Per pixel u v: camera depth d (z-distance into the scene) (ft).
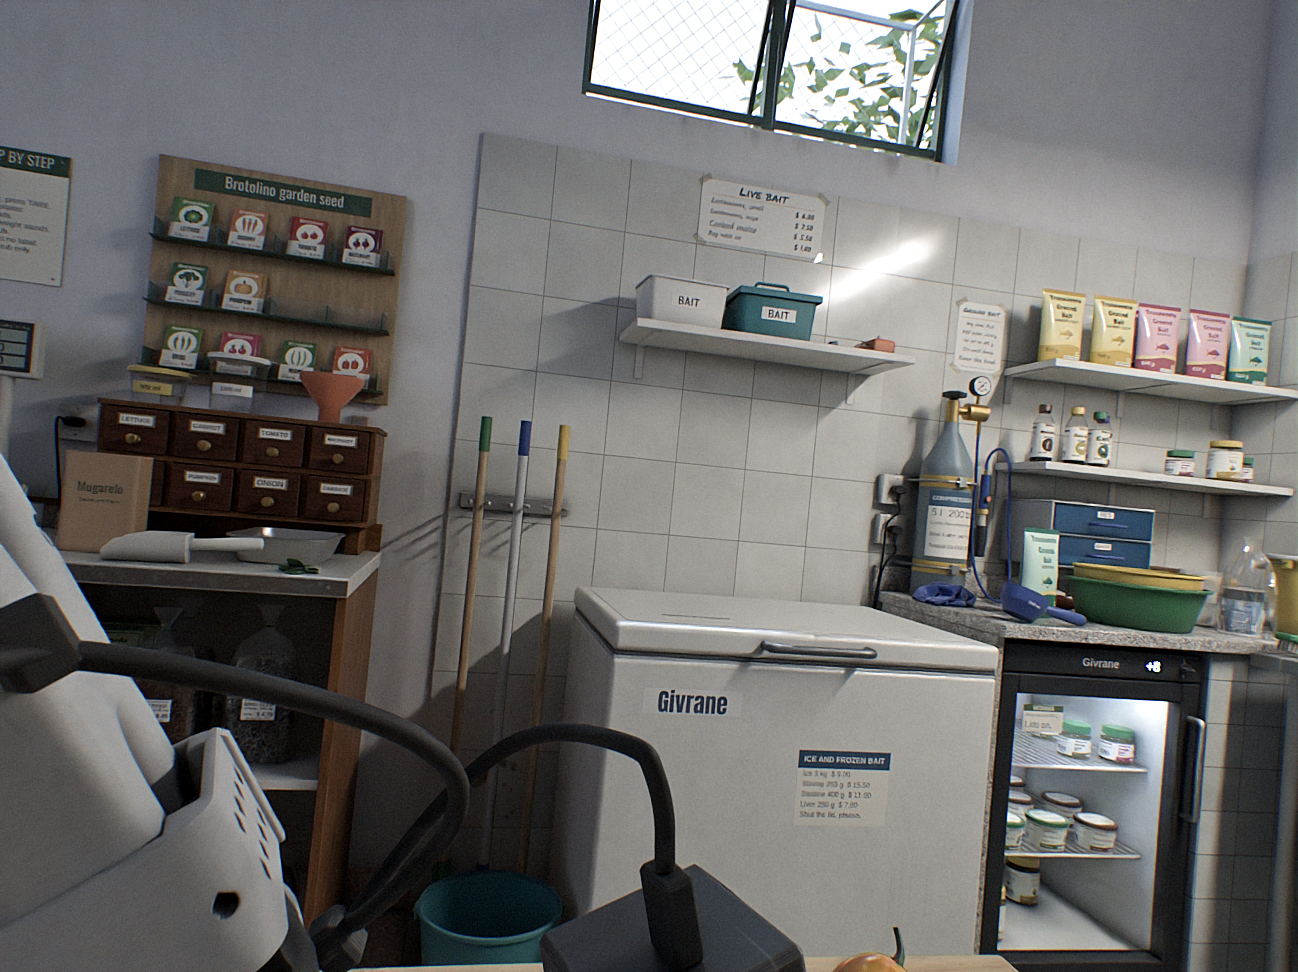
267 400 6.868
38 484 6.539
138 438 5.981
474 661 7.199
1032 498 8.313
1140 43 8.534
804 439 7.804
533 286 7.261
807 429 7.809
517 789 7.292
